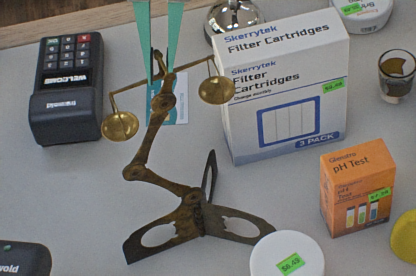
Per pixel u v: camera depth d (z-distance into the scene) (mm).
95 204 1089
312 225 1042
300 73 993
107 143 1143
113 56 1230
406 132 1107
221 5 1200
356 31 1205
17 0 2630
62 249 1056
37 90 1145
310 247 917
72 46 1195
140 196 1090
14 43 1263
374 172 946
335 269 1006
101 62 1196
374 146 965
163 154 1124
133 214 1075
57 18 1284
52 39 1210
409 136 1103
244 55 966
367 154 960
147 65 844
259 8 1214
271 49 967
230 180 1091
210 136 1133
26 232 1075
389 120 1120
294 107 1037
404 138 1102
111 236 1060
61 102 1114
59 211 1088
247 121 1038
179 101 1171
